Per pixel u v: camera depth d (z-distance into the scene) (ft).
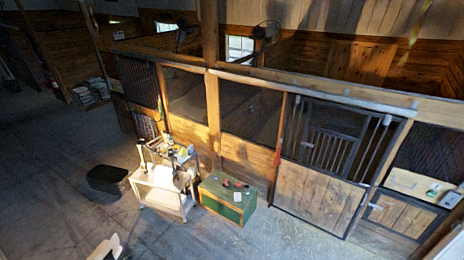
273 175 11.989
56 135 19.638
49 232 11.795
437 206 8.229
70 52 23.408
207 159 14.842
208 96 11.874
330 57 18.461
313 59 19.345
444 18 14.023
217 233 11.659
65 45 22.872
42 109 23.926
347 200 9.847
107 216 12.567
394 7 14.963
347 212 10.163
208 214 12.658
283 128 9.896
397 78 16.679
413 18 14.727
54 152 17.579
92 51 25.141
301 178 10.724
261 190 13.262
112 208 13.026
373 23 15.927
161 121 15.269
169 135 13.593
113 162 16.517
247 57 13.486
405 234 9.331
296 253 10.742
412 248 9.540
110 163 16.423
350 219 10.259
